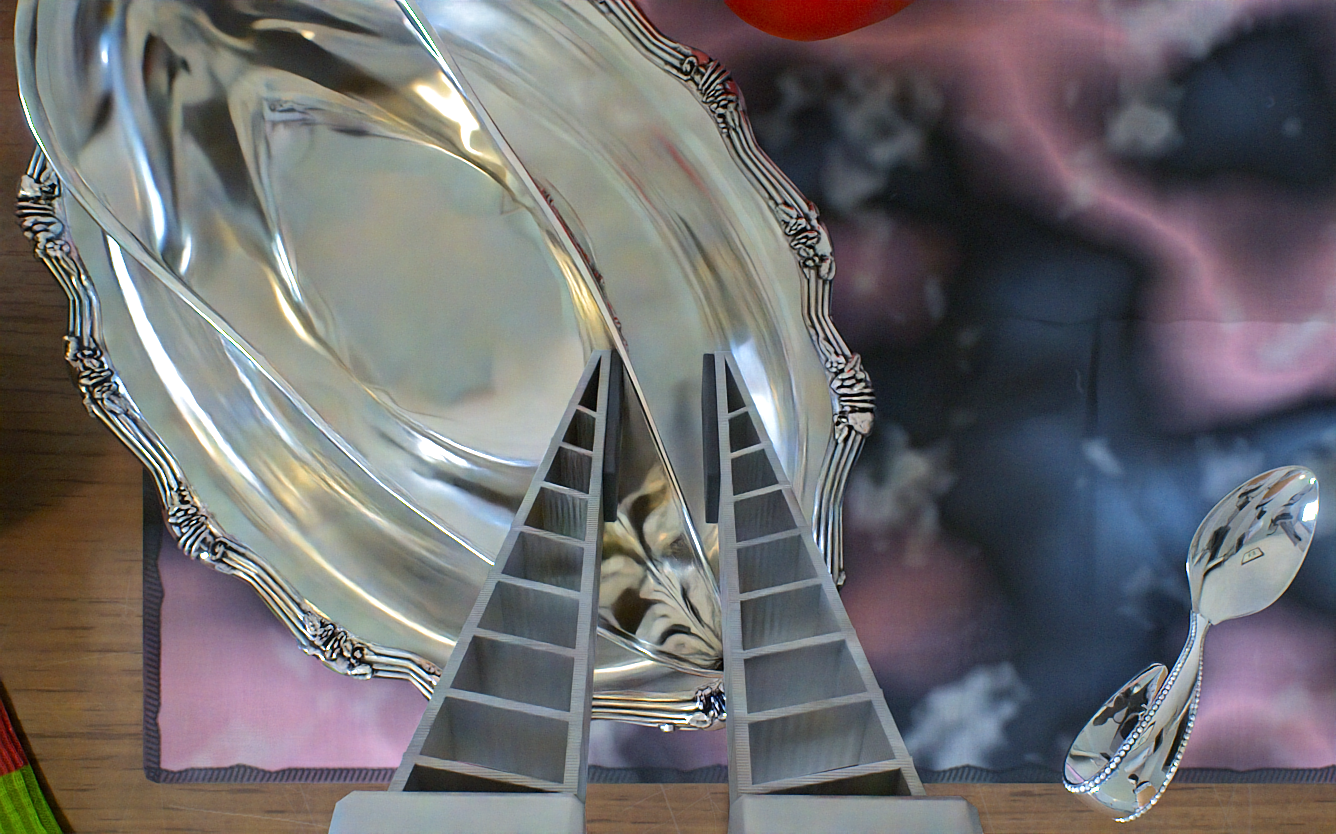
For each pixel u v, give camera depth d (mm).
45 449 282
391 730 285
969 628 290
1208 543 288
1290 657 293
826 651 144
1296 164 290
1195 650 276
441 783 129
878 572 289
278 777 285
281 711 284
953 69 286
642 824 289
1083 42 287
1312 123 290
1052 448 289
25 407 281
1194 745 293
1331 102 290
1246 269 290
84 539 283
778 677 145
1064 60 287
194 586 283
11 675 283
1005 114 287
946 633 290
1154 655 292
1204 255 289
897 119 286
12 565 282
